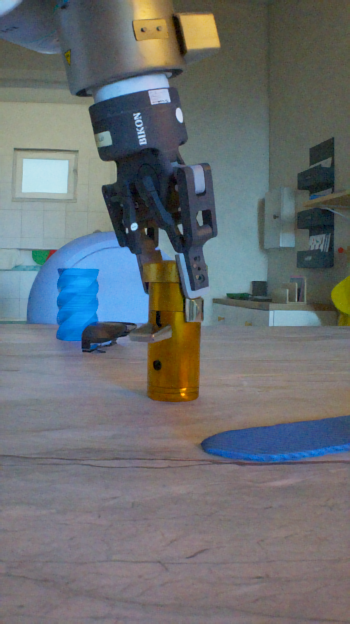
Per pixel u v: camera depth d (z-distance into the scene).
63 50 0.487
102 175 5.857
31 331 1.223
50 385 0.595
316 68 2.879
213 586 0.197
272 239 3.258
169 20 0.479
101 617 0.174
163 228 0.507
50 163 5.840
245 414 0.482
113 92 0.486
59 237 5.794
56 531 0.240
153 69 0.470
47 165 5.835
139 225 0.548
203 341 1.097
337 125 2.674
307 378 0.674
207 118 3.469
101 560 0.215
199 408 0.503
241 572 0.207
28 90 5.334
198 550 0.226
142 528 0.248
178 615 0.177
